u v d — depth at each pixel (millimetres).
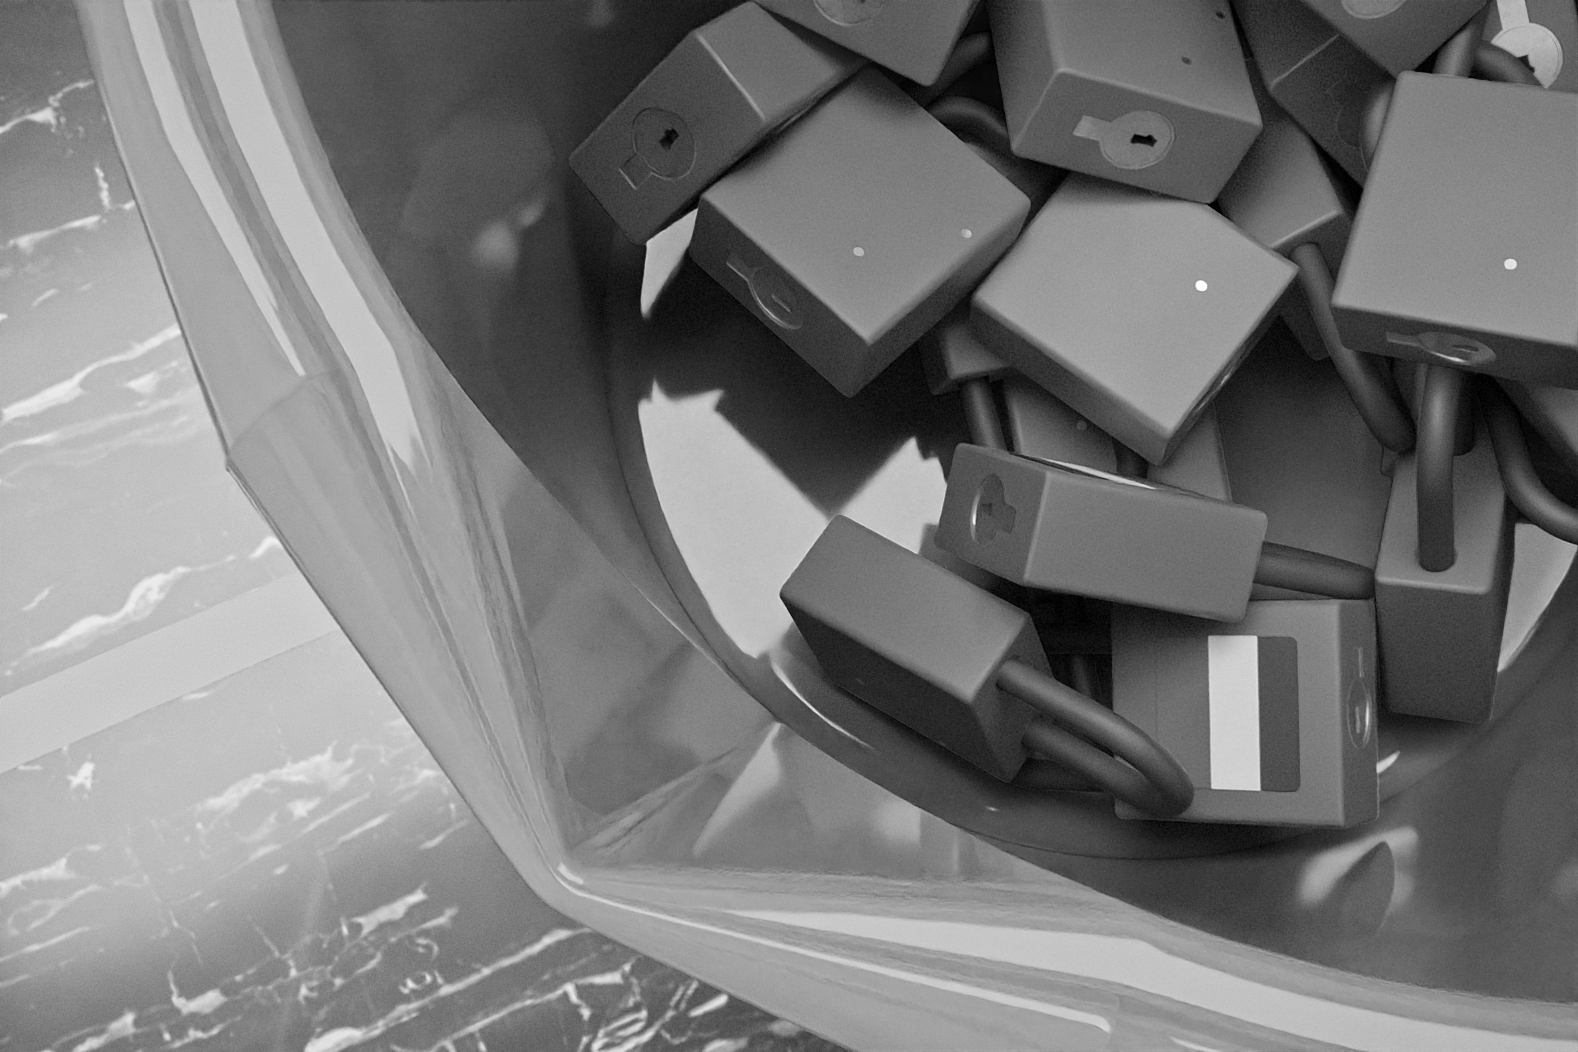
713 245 370
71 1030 424
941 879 176
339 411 172
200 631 437
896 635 379
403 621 171
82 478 443
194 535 441
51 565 440
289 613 438
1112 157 372
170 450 444
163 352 447
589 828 181
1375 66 385
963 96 425
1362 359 375
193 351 177
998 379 416
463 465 178
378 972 426
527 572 187
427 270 225
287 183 178
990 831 420
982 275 380
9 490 443
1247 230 392
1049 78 358
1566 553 432
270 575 439
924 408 437
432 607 171
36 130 456
